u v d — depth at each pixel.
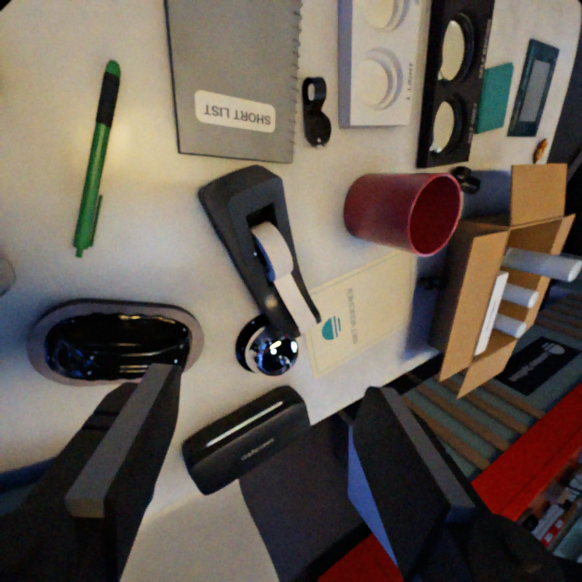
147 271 0.257
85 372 0.225
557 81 0.464
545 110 0.476
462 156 0.385
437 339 0.532
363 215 0.313
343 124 0.293
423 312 0.509
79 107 0.198
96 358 0.223
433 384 1.683
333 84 0.281
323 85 0.255
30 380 0.242
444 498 0.051
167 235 0.255
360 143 0.321
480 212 0.487
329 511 2.221
